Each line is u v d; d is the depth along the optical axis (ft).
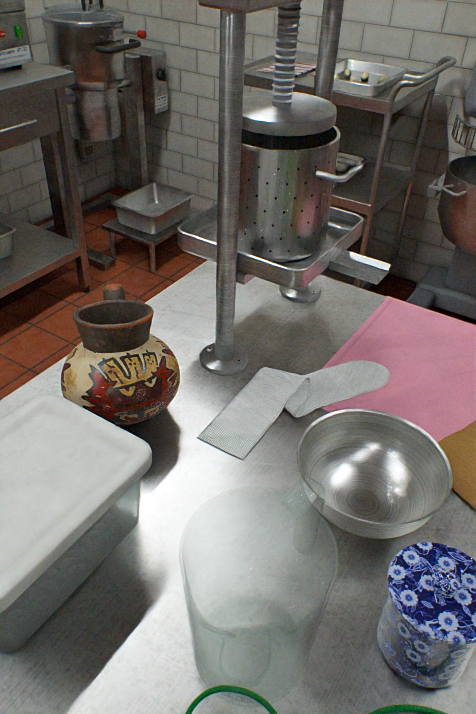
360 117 8.427
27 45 6.818
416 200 8.579
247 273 2.586
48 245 8.198
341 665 1.764
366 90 6.777
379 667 1.764
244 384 2.730
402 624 1.627
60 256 7.975
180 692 1.690
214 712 1.654
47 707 1.651
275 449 2.422
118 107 8.941
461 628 1.553
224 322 2.684
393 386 2.754
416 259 9.026
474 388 2.765
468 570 1.683
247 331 3.057
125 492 1.858
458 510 2.219
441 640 1.535
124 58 8.544
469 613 1.583
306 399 2.628
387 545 2.088
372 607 1.908
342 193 7.559
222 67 2.064
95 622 1.837
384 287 9.063
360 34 7.898
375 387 2.733
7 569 1.588
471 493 2.260
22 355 7.462
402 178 8.017
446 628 1.552
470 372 2.856
